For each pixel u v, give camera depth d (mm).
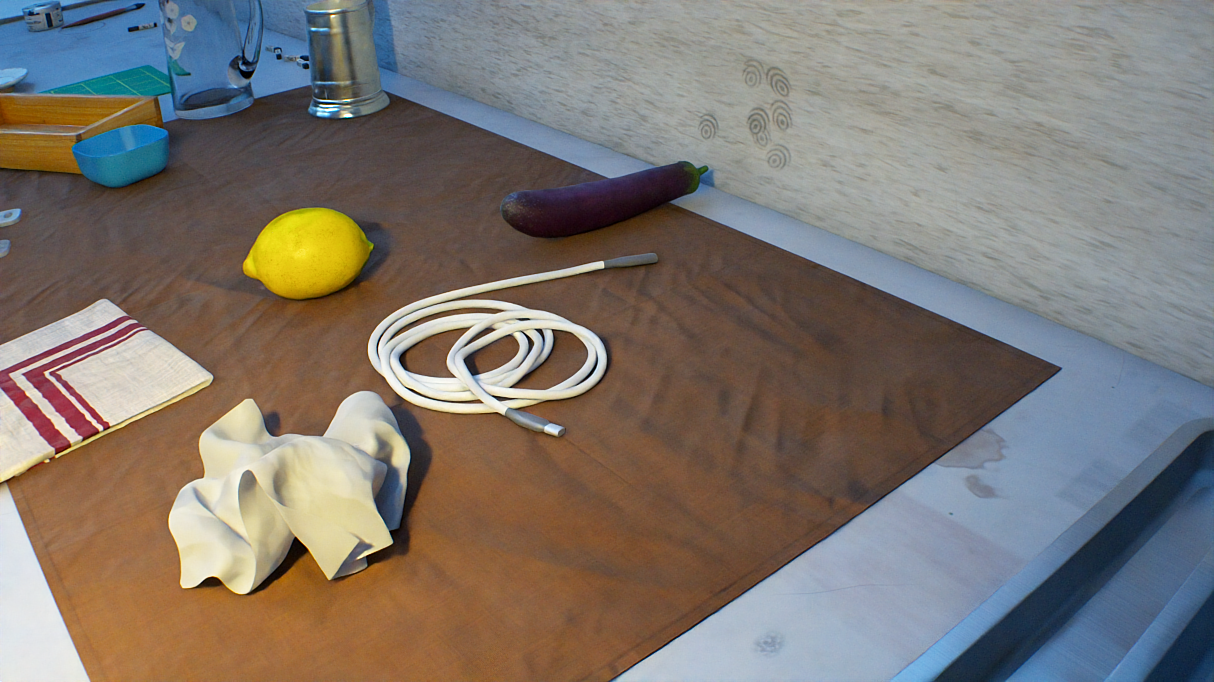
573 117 1152
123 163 1045
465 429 649
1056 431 627
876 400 664
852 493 580
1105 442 615
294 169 1093
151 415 672
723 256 862
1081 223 708
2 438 642
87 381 704
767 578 524
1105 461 598
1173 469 543
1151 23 614
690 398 673
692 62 970
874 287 805
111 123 1141
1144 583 499
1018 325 748
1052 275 743
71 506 585
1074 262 724
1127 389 666
